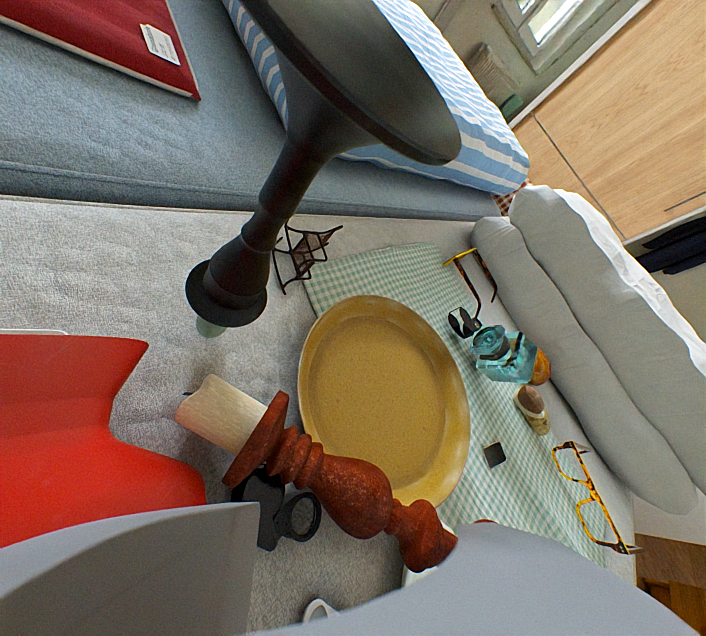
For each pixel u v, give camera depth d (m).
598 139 1.762
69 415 0.160
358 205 0.543
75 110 0.286
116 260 0.247
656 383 0.547
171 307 0.256
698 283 2.060
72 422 0.159
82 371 0.168
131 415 0.208
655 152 1.625
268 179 0.131
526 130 1.995
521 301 0.669
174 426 0.219
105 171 0.285
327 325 0.334
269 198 0.133
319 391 0.297
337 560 0.245
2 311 0.197
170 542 0.057
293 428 0.218
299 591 0.222
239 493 0.220
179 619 0.058
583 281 0.586
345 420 0.297
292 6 0.063
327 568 0.239
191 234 0.298
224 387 0.211
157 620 0.055
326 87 0.063
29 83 0.274
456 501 0.345
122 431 0.202
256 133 0.433
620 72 1.671
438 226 0.688
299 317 0.332
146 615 0.053
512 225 0.655
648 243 2.131
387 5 0.660
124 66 0.330
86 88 0.303
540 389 0.619
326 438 0.279
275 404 0.203
